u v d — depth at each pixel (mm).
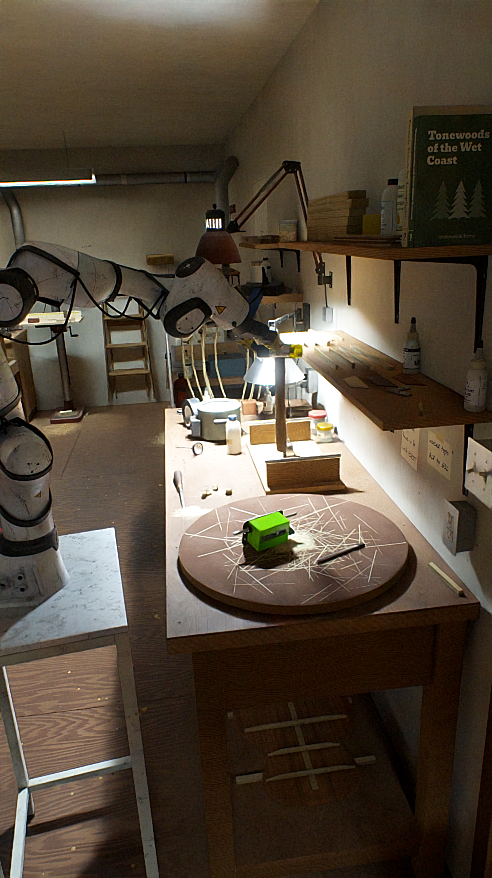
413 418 1233
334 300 2399
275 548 1582
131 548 3512
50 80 3236
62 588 1406
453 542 1388
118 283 1318
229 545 1604
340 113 2125
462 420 1239
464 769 1541
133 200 5898
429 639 1403
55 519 3917
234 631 1298
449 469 1483
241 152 4715
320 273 2401
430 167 1092
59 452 5143
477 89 1216
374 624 1339
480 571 1369
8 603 1342
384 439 1943
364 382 1533
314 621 1317
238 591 1392
